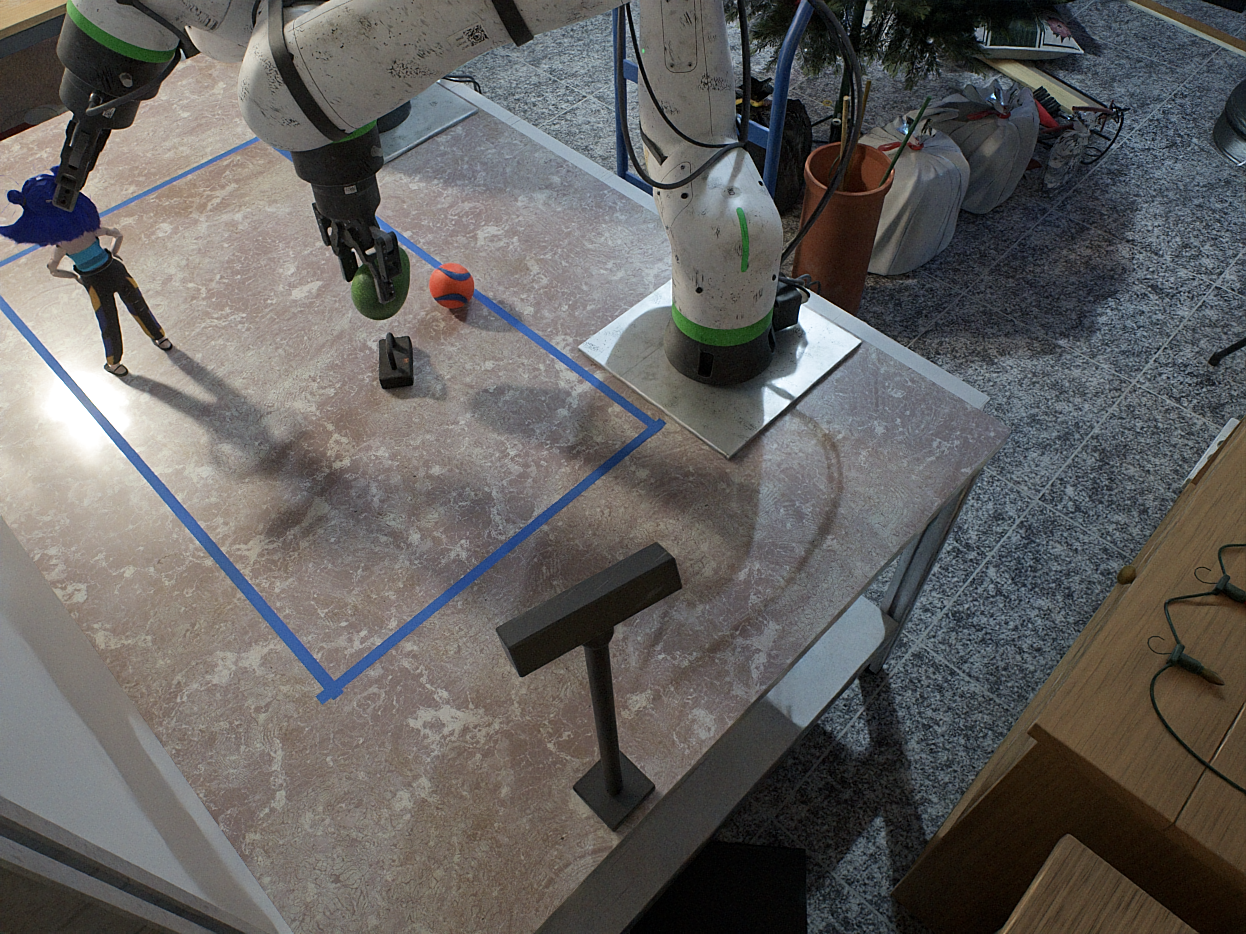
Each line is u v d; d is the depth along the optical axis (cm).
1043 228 250.2
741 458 115.4
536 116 288.9
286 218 146.7
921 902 143.4
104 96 97.4
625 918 129.0
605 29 319.6
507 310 132.6
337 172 100.0
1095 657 92.4
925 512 109.8
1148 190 258.7
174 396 124.3
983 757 164.4
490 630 102.0
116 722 82.7
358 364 127.0
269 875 87.2
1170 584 97.1
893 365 124.2
